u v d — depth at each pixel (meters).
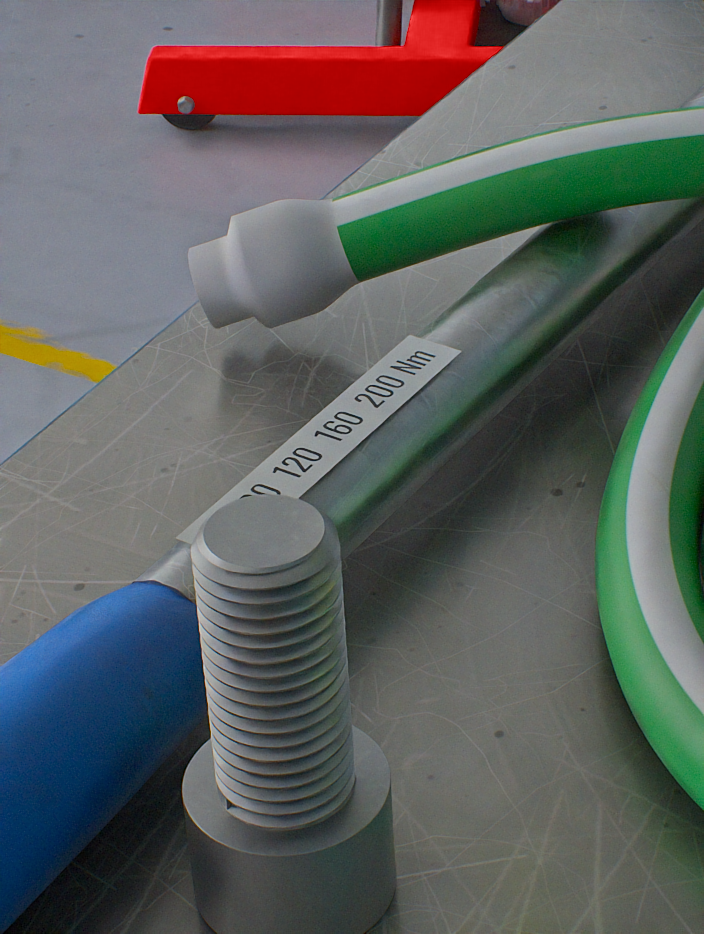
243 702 0.330
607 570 0.396
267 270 0.466
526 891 0.357
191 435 0.459
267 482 0.403
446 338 0.438
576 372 0.470
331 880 0.342
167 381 0.475
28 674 0.363
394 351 0.434
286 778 0.338
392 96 2.452
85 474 0.450
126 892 0.362
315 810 0.343
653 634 0.378
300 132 2.492
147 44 2.681
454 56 2.424
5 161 2.474
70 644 0.369
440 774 0.379
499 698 0.393
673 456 0.416
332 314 0.492
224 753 0.340
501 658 0.401
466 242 0.468
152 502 0.442
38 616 0.417
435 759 0.382
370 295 0.497
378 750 0.354
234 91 2.470
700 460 0.421
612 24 0.595
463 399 0.431
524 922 0.352
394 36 2.514
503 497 0.438
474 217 0.464
